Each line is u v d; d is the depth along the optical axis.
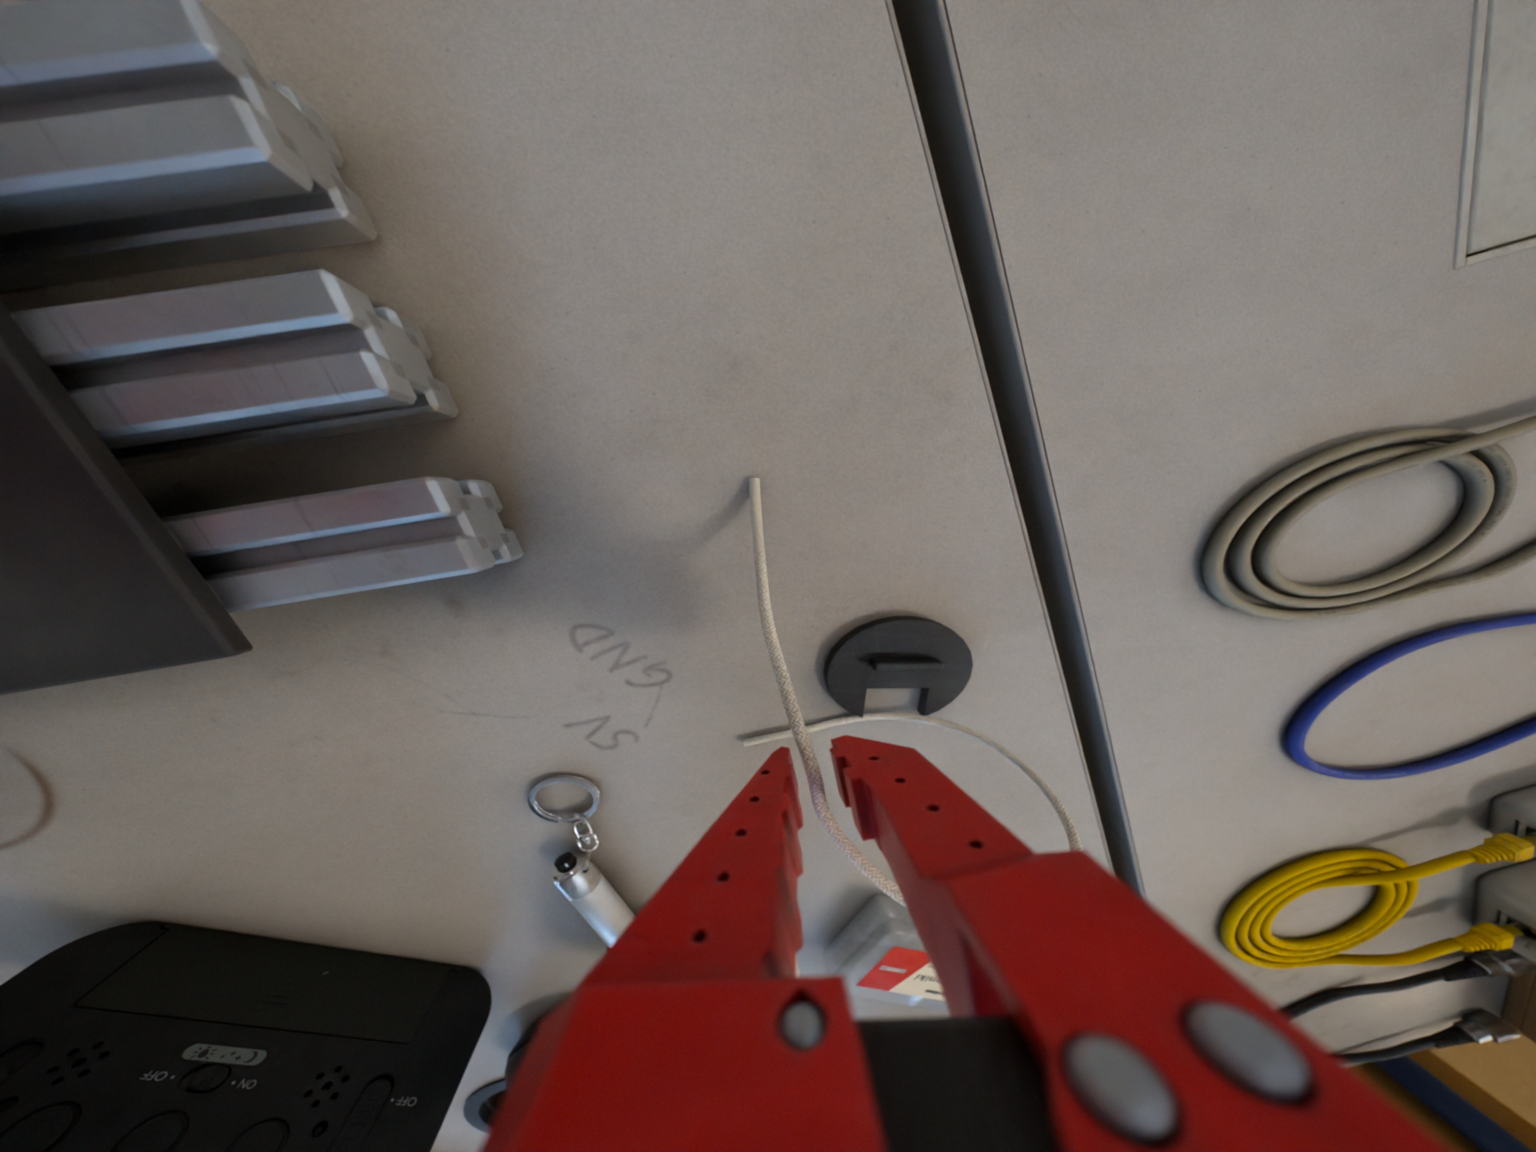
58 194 0.083
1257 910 0.221
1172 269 0.129
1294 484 0.150
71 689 0.140
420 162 0.107
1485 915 0.240
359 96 0.102
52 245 0.096
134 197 0.086
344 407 0.100
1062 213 0.122
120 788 0.153
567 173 0.110
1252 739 0.190
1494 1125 0.274
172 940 0.168
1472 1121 0.277
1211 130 0.118
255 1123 0.136
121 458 0.111
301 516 0.102
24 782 0.149
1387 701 0.190
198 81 0.081
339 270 0.112
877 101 0.111
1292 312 0.135
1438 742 0.201
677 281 0.119
